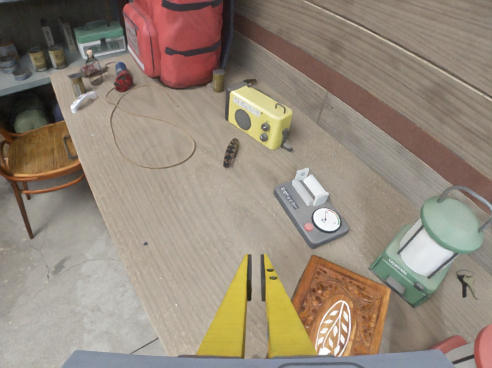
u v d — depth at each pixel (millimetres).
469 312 485
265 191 626
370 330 365
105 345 1087
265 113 660
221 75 818
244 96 690
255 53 915
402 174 649
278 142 702
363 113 671
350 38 619
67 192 1552
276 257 527
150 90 839
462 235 376
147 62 764
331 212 571
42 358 1021
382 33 553
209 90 865
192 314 446
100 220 1461
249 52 938
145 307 444
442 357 60
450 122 513
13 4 1432
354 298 392
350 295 395
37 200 1494
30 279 1214
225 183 630
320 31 677
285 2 726
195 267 499
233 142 688
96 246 1364
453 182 549
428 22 473
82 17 1678
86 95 756
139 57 787
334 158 719
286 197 592
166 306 449
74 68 896
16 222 1391
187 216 565
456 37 447
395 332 454
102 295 1216
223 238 542
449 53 466
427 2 461
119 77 812
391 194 659
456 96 486
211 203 591
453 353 345
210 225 557
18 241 1325
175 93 838
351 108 699
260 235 554
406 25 507
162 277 480
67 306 1164
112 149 664
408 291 475
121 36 1574
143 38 716
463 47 445
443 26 456
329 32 657
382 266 496
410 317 472
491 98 444
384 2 522
